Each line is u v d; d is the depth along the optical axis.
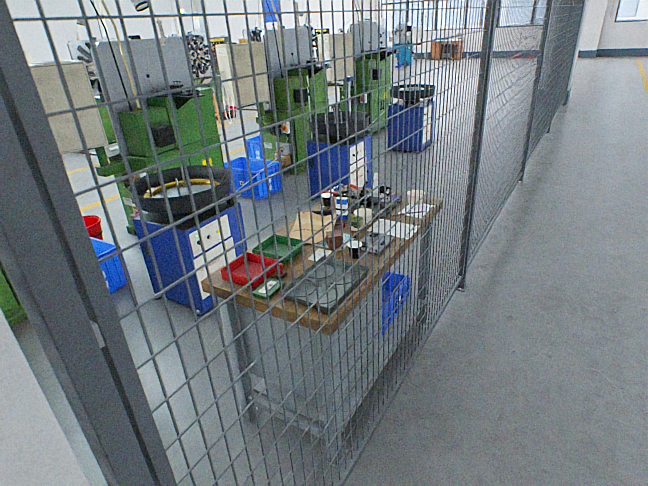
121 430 0.657
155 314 2.858
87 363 0.585
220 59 4.534
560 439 1.864
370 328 1.946
